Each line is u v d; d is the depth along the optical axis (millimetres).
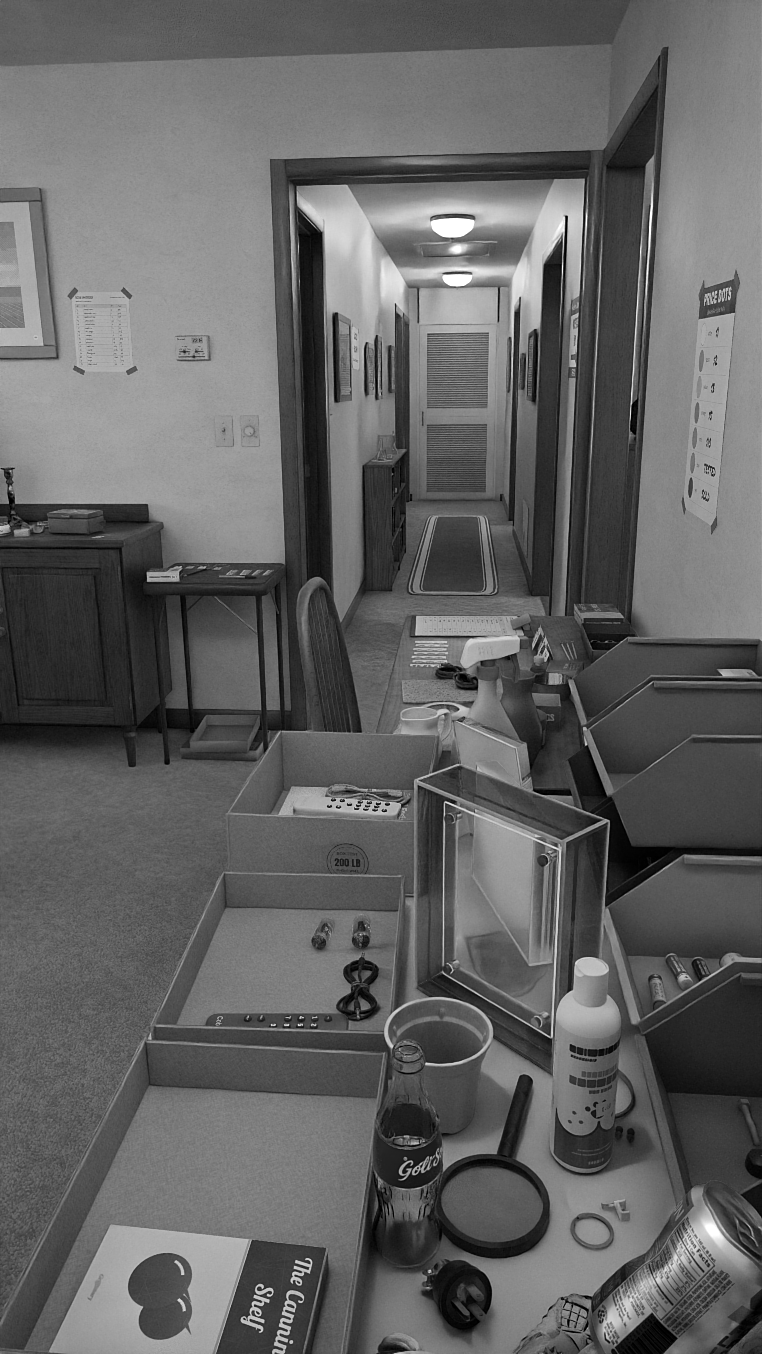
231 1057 876
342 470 5424
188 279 3537
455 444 11703
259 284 3522
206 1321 643
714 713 1230
